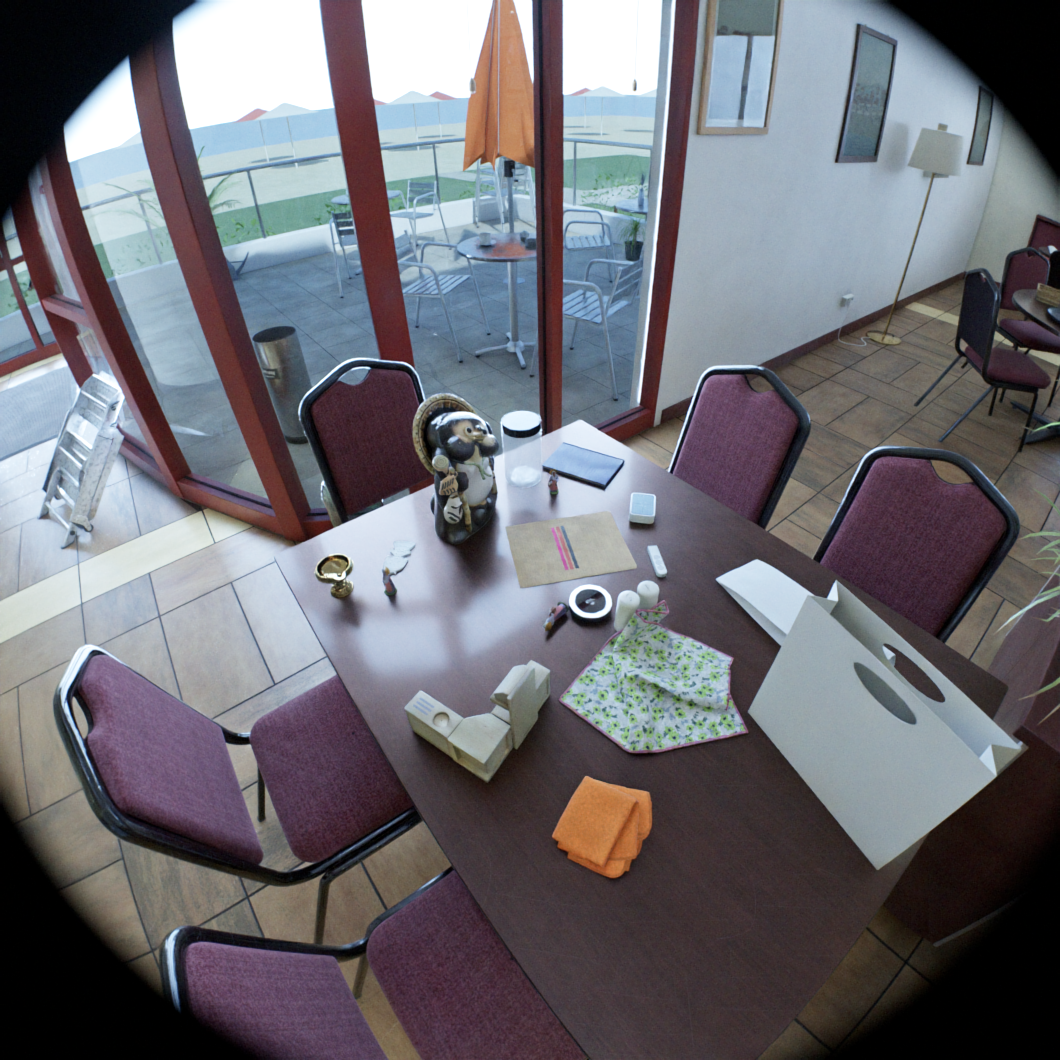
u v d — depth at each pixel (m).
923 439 2.919
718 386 1.578
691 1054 0.534
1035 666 1.028
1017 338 3.112
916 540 1.231
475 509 1.227
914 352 3.870
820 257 3.286
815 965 0.600
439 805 0.783
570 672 0.960
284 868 1.337
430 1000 0.782
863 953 1.141
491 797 0.793
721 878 0.695
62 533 2.401
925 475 1.188
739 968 0.608
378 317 1.721
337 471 1.600
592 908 0.673
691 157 2.185
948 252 4.869
